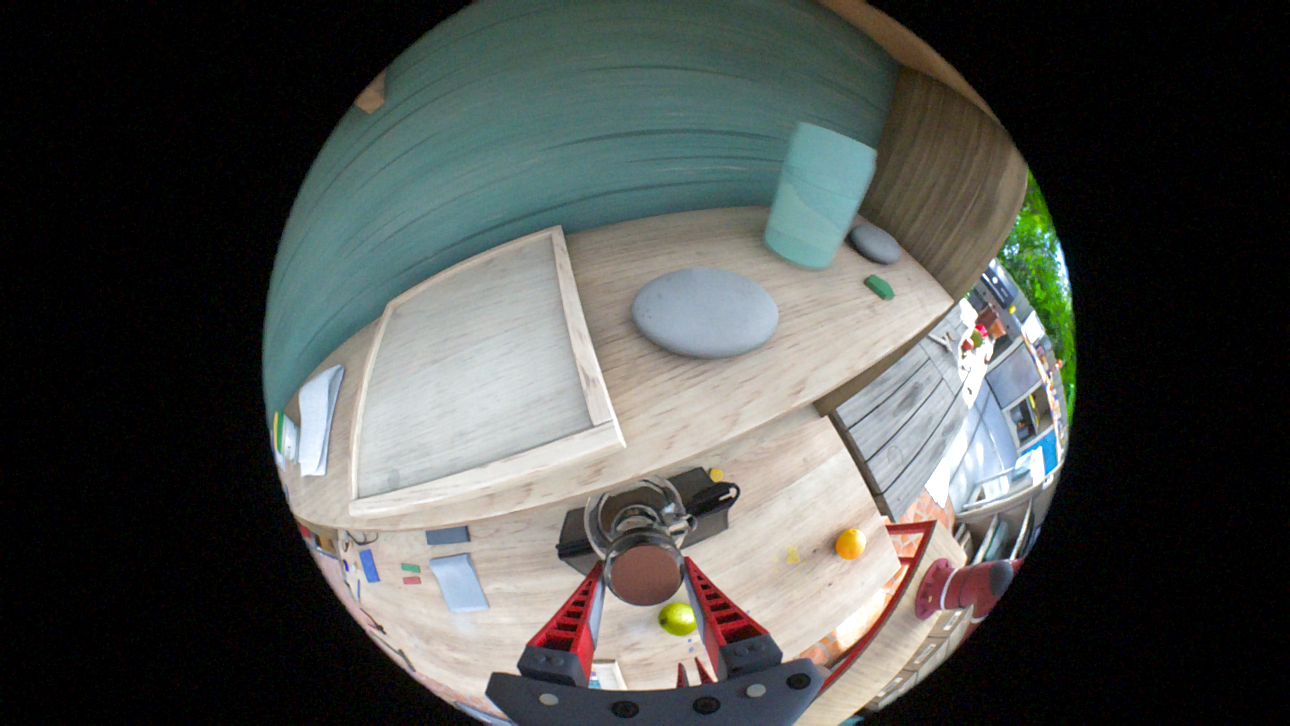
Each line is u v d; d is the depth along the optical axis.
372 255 0.115
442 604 0.248
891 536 0.988
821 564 0.362
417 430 0.092
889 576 0.310
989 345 0.745
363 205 0.079
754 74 0.126
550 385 0.112
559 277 0.148
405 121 0.057
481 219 0.161
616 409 0.119
